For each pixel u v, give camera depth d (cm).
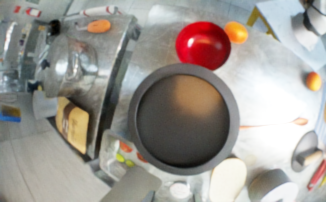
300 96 19.9
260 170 25.4
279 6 26.3
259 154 25.6
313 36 16.1
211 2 99.2
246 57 25.5
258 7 31.4
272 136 24.1
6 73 103.9
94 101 42.6
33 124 44.9
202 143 15.9
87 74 37.1
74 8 178.2
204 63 27.2
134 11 129.8
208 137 15.6
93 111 43.2
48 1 126.3
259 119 25.5
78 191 30.3
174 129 17.1
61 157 39.8
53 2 139.4
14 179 15.1
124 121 38.5
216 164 14.5
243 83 26.4
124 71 101.7
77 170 38.8
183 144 16.8
